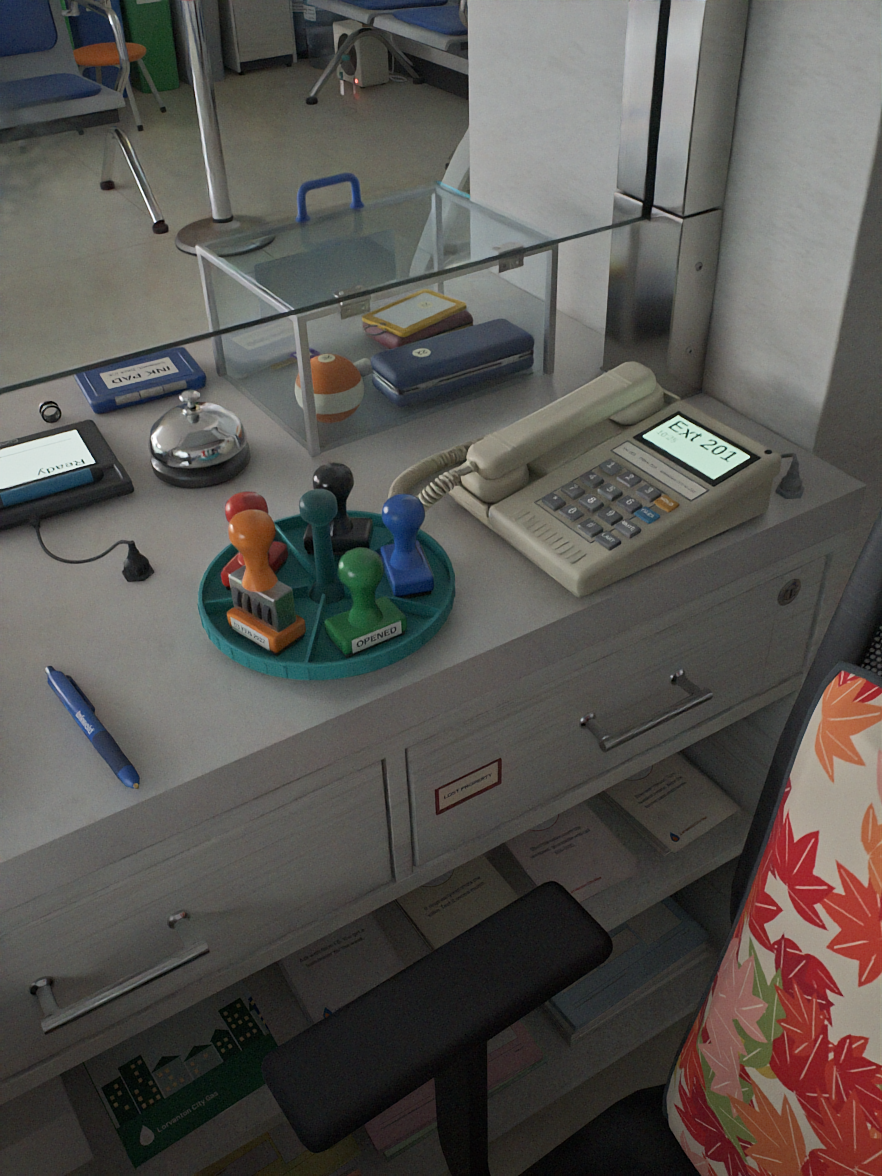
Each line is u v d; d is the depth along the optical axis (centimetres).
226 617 79.8
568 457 91.2
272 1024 103.4
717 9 85.8
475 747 84.6
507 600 83.0
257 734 72.7
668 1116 81.4
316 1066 68.9
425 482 96.2
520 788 90.6
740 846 118.5
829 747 62.0
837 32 81.7
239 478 97.6
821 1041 62.2
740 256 97.5
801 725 70.9
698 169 93.0
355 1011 71.7
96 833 67.9
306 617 79.6
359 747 76.6
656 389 94.2
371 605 75.4
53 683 75.6
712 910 135.2
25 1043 74.9
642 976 131.9
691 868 115.9
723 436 89.4
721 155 93.6
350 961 106.2
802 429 98.2
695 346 103.6
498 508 87.5
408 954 108.9
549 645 82.0
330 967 105.7
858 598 66.6
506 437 89.6
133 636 81.0
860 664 67.7
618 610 84.3
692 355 104.0
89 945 73.4
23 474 96.1
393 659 75.5
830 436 98.0
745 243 96.5
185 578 86.3
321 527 77.6
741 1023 69.0
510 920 76.8
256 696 75.6
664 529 83.2
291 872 80.6
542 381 110.1
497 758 86.8
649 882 114.7
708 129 91.4
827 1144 62.9
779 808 68.5
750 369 101.2
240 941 81.5
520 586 84.3
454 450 97.5
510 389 109.0
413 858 88.2
